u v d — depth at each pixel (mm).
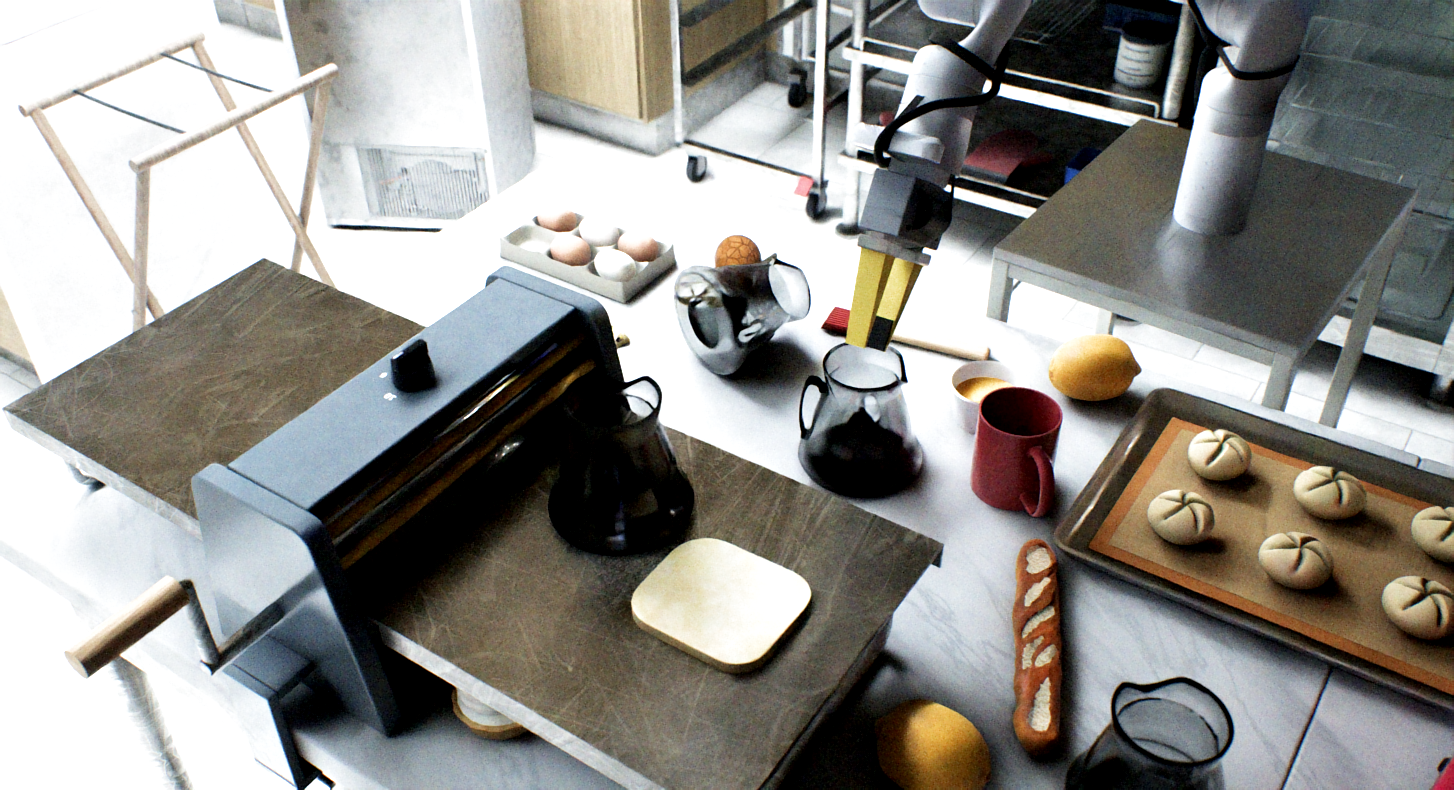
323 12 3205
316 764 1172
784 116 4027
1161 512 1280
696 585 1097
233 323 1454
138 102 2749
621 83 3699
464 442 1276
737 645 1045
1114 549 1293
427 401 1163
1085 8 3173
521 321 1256
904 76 3920
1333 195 1849
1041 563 1259
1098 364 1437
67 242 2722
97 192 2740
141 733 1600
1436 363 2709
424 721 1164
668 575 1107
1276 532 1304
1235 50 2614
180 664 1246
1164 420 1447
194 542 1354
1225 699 1155
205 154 2925
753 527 1167
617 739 993
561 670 1047
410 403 1161
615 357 1303
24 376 3100
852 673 1172
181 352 1414
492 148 3392
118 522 1382
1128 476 1378
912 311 1634
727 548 1130
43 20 2529
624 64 3656
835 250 3415
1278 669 1179
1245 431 1427
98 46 2637
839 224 3493
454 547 1161
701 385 1530
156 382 1373
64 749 2254
